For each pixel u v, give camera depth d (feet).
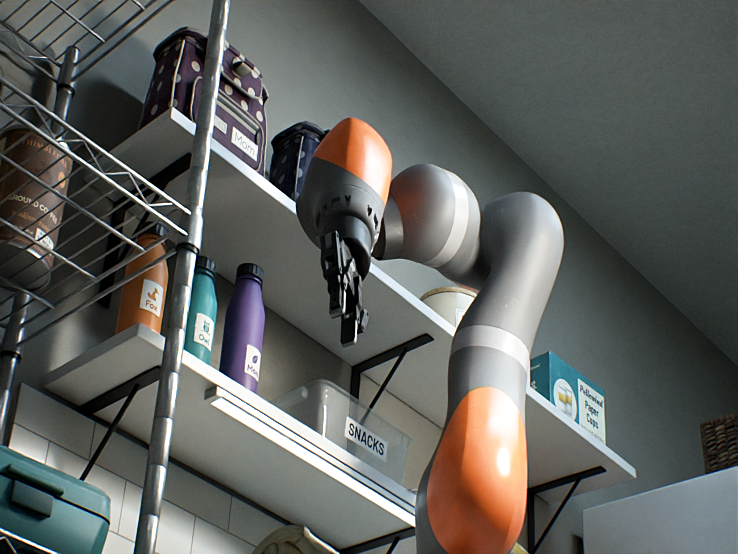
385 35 9.429
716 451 9.194
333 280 5.379
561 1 9.111
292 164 7.271
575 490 9.198
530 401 8.204
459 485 5.898
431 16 9.337
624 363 10.998
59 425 6.139
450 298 8.142
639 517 9.121
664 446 11.152
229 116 6.807
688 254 11.434
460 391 6.305
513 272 6.605
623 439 10.607
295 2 8.649
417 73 9.638
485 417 6.098
